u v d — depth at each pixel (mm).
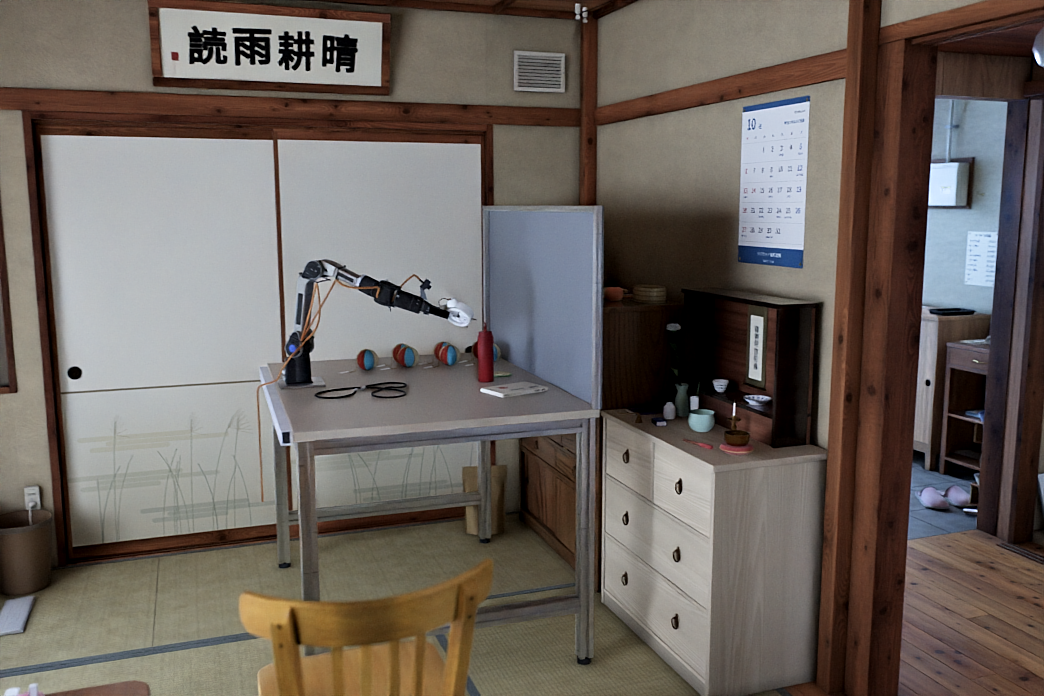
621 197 4013
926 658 2973
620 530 3218
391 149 3991
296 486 4053
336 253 3973
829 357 2756
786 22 2866
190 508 3945
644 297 3468
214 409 3922
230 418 3950
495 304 3797
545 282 3217
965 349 4815
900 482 2601
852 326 2591
